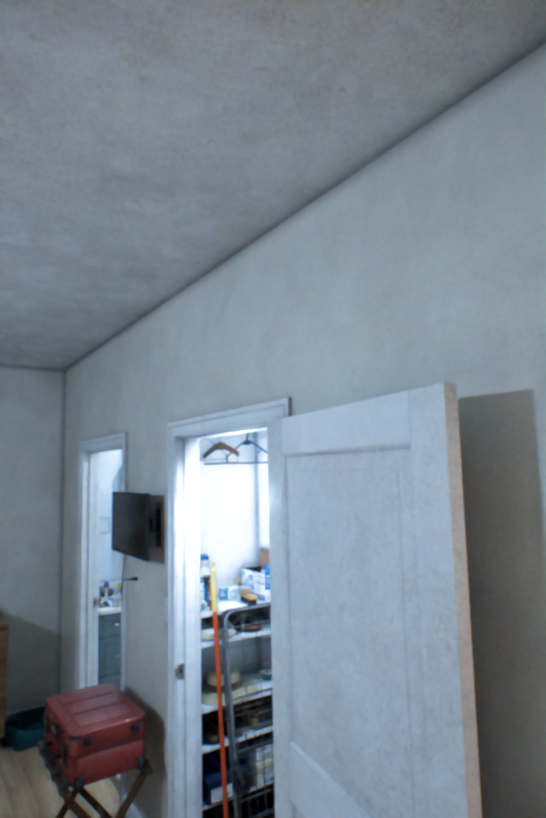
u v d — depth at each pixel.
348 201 1.683
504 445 1.210
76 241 2.104
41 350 3.907
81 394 4.195
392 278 1.515
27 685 4.256
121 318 3.153
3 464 4.322
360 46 1.167
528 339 1.174
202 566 2.972
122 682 3.130
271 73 1.240
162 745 2.674
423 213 1.432
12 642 4.230
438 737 1.107
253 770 2.777
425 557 1.155
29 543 4.366
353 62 1.212
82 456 4.079
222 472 3.176
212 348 2.403
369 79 1.266
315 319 1.797
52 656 4.374
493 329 1.245
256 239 2.123
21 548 4.331
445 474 1.107
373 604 1.324
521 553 1.167
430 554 1.142
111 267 2.376
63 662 4.317
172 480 2.682
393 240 1.518
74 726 2.489
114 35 1.123
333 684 1.481
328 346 1.735
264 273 2.071
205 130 1.441
